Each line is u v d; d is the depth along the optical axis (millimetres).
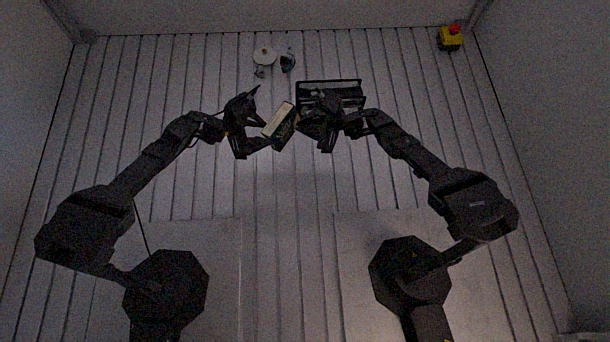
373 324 845
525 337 854
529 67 1001
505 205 510
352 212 965
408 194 1006
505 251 942
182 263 888
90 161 1030
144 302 780
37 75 1033
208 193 995
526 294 896
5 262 887
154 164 611
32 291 875
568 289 895
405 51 1237
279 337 853
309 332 848
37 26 1042
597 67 783
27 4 1005
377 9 1204
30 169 988
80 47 1213
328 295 885
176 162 1038
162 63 1191
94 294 861
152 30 1229
